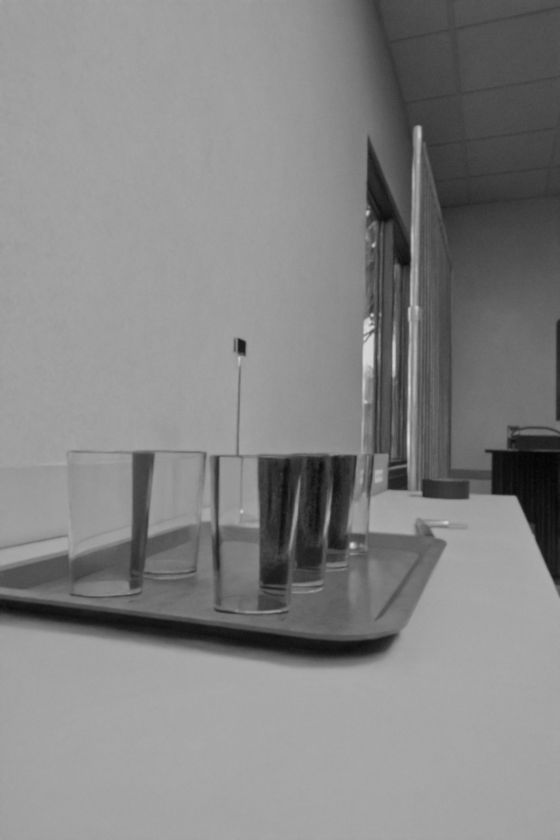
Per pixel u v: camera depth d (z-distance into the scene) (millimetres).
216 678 350
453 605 525
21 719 296
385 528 1004
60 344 866
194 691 332
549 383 5201
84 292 915
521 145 4415
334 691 336
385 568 661
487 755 271
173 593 531
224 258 1384
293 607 494
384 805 232
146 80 1074
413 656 395
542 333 5237
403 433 4691
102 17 955
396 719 304
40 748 268
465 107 3940
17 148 788
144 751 267
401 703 323
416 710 315
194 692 330
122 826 216
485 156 4588
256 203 1565
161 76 1121
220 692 331
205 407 1299
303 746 275
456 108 3953
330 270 2267
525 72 3570
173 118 1163
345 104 2463
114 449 990
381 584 584
